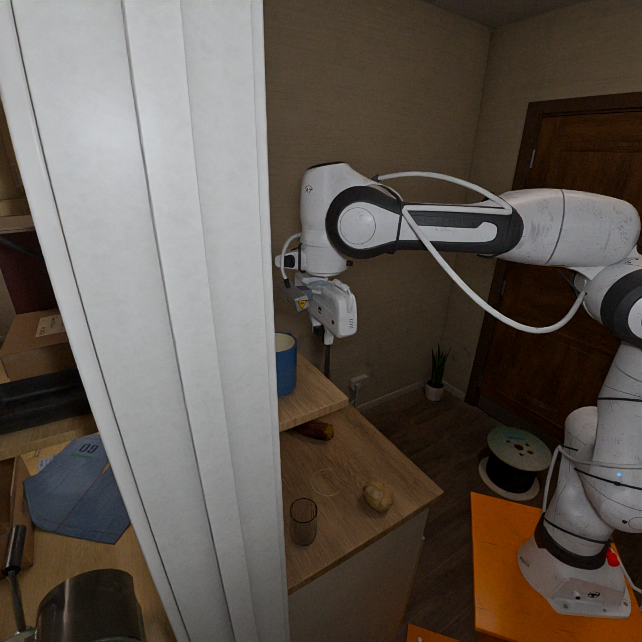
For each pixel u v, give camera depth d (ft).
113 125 0.592
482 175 7.371
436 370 8.670
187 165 0.644
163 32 0.549
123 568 2.512
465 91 6.714
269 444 1.075
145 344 0.764
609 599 2.109
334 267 1.939
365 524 2.840
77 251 0.634
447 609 4.629
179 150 0.628
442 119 6.671
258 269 0.842
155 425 0.848
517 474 6.177
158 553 1.032
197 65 0.624
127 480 0.883
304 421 1.921
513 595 2.237
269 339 0.957
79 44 0.527
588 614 2.089
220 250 0.776
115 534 2.748
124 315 0.719
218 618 1.275
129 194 0.645
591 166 5.603
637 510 1.567
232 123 0.693
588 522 1.967
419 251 7.668
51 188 0.597
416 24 5.646
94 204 0.621
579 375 6.451
